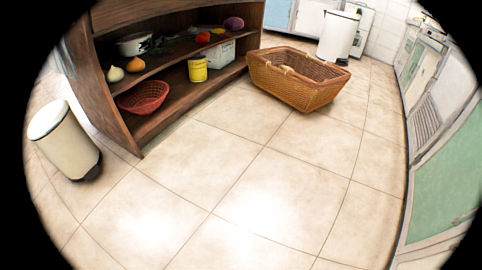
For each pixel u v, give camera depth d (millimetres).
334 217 683
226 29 1073
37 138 401
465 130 421
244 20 1084
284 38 2139
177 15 1008
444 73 635
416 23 1046
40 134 404
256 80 1217
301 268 542
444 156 523
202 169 796
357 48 1769
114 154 802
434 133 658
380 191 767
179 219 639
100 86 463
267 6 1785
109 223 575
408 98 1139
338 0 1392
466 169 364
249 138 930
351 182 796
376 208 709
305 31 1880
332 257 569
